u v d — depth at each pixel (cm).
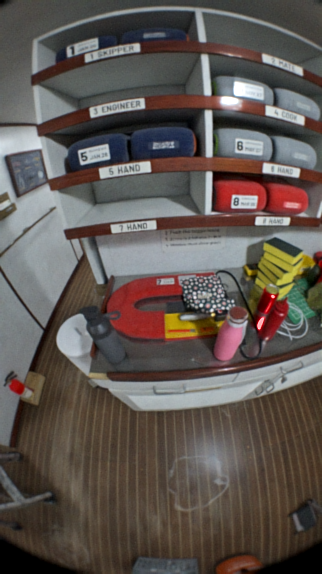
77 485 55.8
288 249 61.8
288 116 27.4
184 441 87.4
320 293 63.2
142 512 44.2
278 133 50.4
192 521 36.9
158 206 58.1
